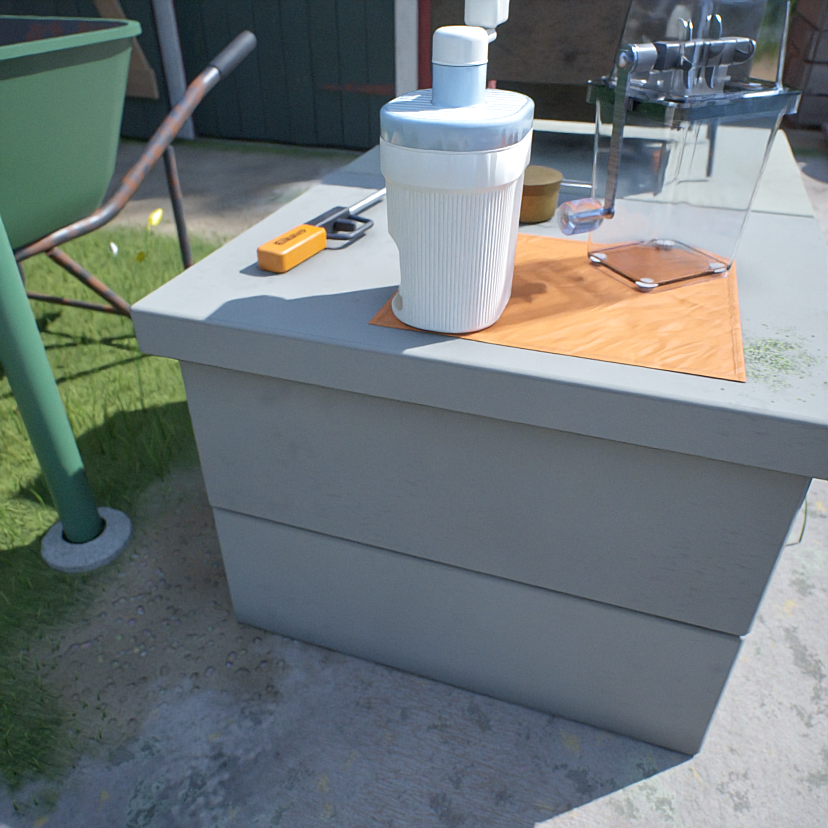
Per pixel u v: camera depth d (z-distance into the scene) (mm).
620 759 726
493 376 535
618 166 595
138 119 2807
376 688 796
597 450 560
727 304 617
